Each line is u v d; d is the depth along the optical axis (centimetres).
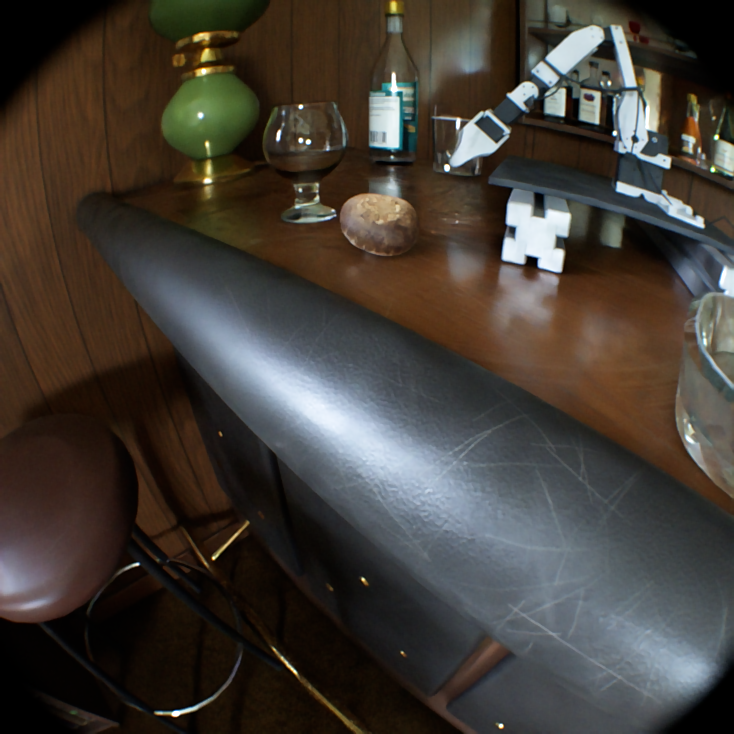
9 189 39.4
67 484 39.9
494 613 8.8
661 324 19.3
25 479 39.2
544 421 10.2
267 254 25.6
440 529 9.7
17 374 53.4
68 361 61.0
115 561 37.5
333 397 12.2
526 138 127.7
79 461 43.2
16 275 47.0
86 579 33.3
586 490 8.4
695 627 5.6
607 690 6.5
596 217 39.1
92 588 33.9
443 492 9.7
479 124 32.8
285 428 13.4
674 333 18.6
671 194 97.3
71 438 46.4
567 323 18.8
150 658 81.4
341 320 14.1
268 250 26.2
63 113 39.8
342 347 13.1
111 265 30.7
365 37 68.7
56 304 55.1
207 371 17.3
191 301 18.1
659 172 27.5
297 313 14.8
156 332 72.8
